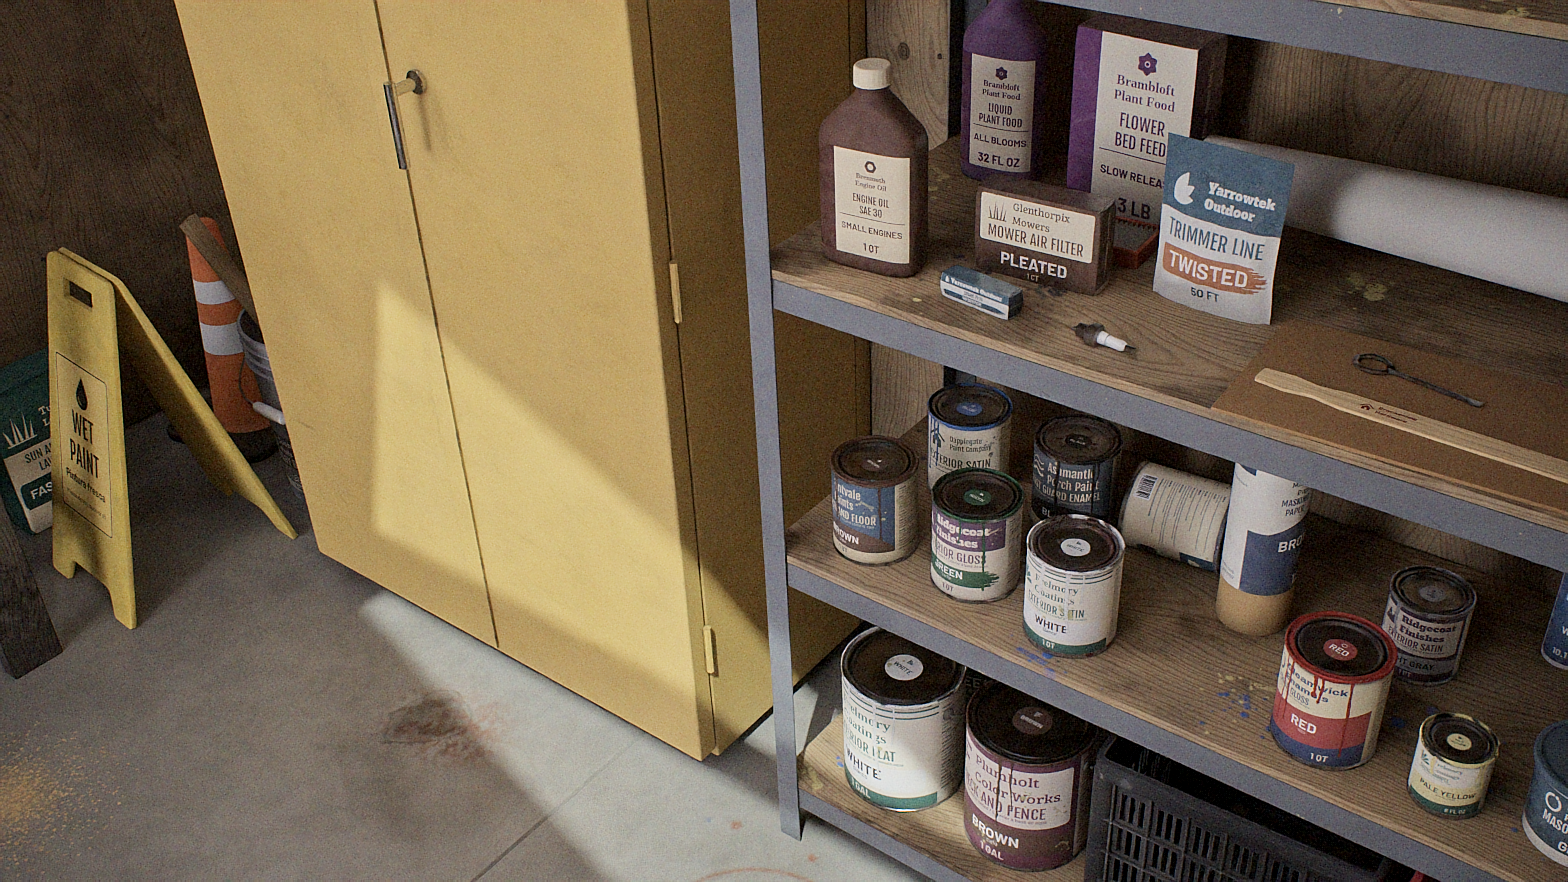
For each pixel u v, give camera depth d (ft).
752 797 7.501
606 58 5.610
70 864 7.351
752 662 7.577
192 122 10.284
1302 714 5.123
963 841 6.699
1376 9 3.825
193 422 9.109
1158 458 6.758
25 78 9.302
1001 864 6.569
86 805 7.668
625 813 7.453
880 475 6.087
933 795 6.831
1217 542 5.876
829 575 6.204
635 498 6.792
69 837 7.495
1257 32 4.042
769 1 6.061
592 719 8.008
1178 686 5.560
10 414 9.227
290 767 7.821
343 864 7.270
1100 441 6.213
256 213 7.689
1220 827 5.592
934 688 6.624
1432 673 5.467
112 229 10.066
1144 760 6.340
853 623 8.308
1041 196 5.245
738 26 5.136
